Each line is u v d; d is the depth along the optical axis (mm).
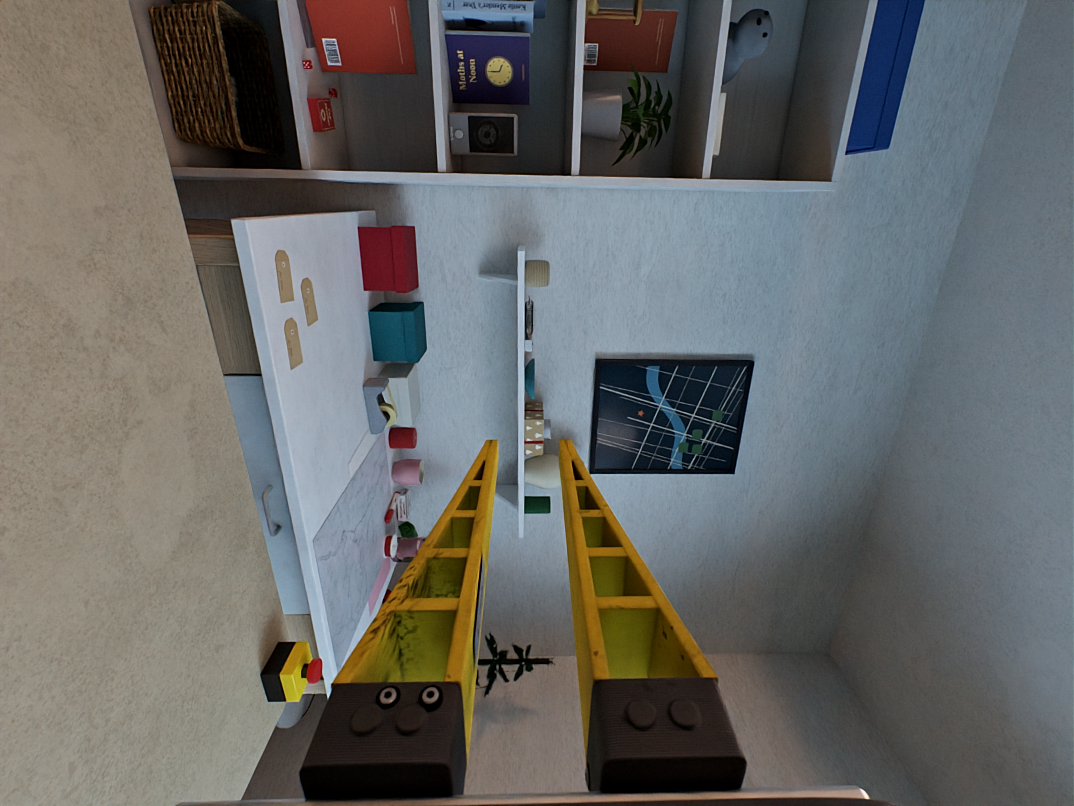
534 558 1918
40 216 460
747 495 1844
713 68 1083
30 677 453
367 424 1362
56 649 478
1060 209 1222
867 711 1905
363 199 1430
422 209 1445
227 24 1163
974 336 1456
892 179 1457
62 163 481
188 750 665
